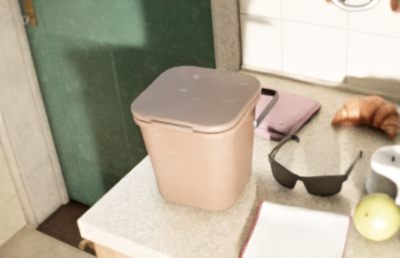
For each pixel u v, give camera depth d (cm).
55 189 236.4
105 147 213.6
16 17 196.8
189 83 94.6
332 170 101.3
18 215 229.0
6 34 196.2
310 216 90.4
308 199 95.3
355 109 110.5
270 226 89.8
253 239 87.4
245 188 99.2
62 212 237.6
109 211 96.9
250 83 92.9
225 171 89.6
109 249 98.8
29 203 226.3
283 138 109.6
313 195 96.1
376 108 109.0
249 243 86.8
